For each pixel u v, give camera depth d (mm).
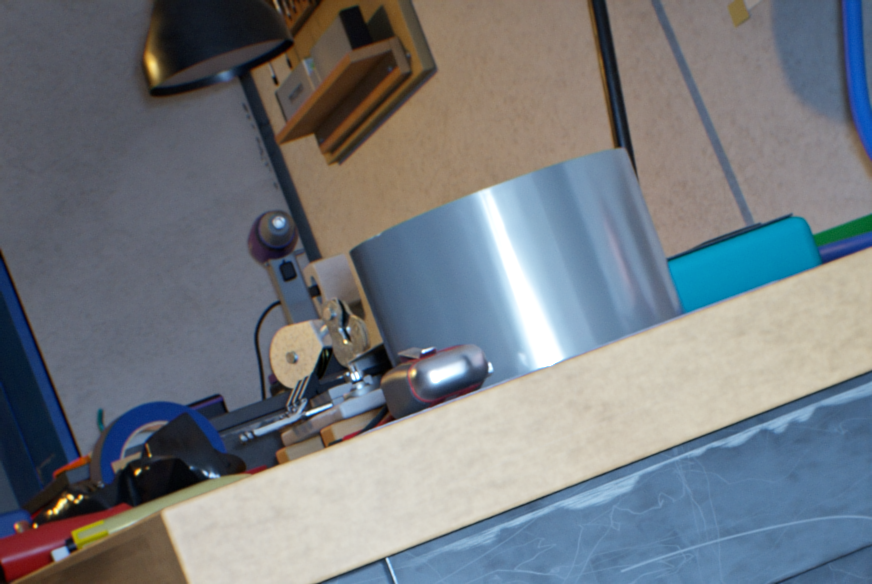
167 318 3423
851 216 1961
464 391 945
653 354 863
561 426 853
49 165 3387
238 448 2687
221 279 3446
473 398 845
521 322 1089
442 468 841
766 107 2028
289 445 2028
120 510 1637
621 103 2159
